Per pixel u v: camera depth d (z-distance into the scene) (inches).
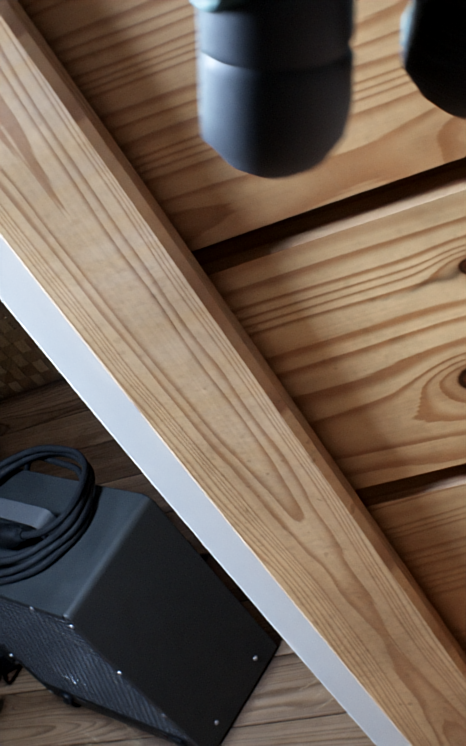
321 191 15.80
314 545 20.40
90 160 15.49
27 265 16.99
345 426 18.89
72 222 16.29
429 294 16.71
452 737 24.39
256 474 19.34
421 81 3.39
